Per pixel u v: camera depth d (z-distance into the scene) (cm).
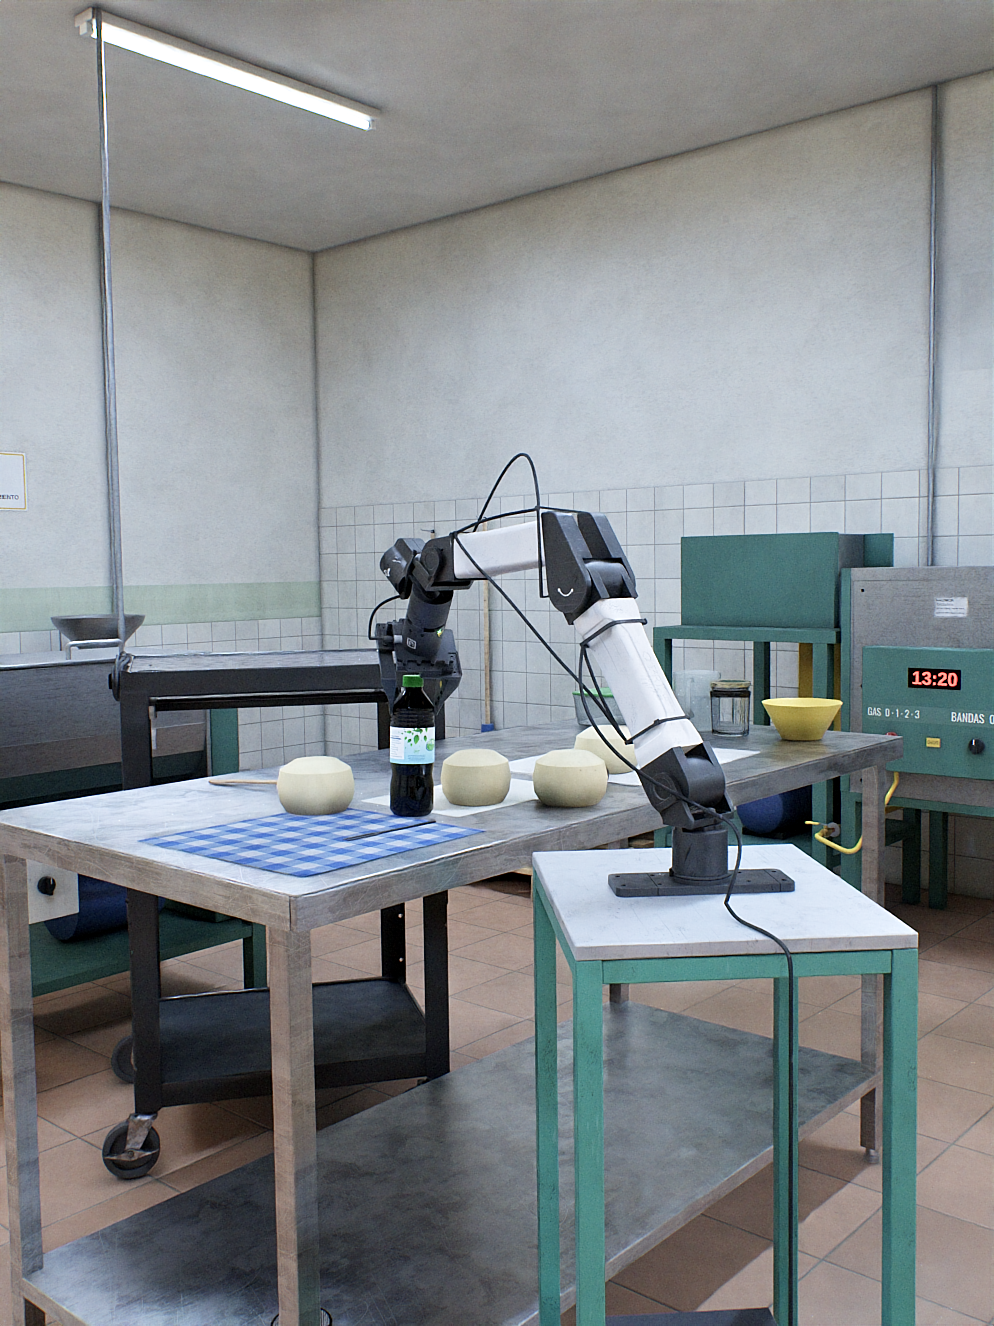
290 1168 145.9
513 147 526.6
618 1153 228.5
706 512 540.4
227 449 658.4
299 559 697.1
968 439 465.7
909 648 380.1
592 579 146.7
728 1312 158.9
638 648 145.6
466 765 188.7
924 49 432.7
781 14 403.3
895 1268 125.7
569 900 137.2
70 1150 277.3
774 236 512.0
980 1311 212.8
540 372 596.1
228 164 543.0
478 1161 226.3
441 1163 225.7
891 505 485.9
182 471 638.3
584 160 544.8
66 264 586.9
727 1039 282.6
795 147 503.5
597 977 121.4
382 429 668.9
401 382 657.3
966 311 463.2
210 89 458.5
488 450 620.7
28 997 190.2
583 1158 122.5
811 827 455.3
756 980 383.3
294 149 525.0
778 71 449.9
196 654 312.2
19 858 188.3
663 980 122.0
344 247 679.1
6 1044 189.7
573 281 580.0
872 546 454.0
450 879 158.9
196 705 289.5
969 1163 265.0
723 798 143.2
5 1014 189.3
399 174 560.2
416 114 486.7
